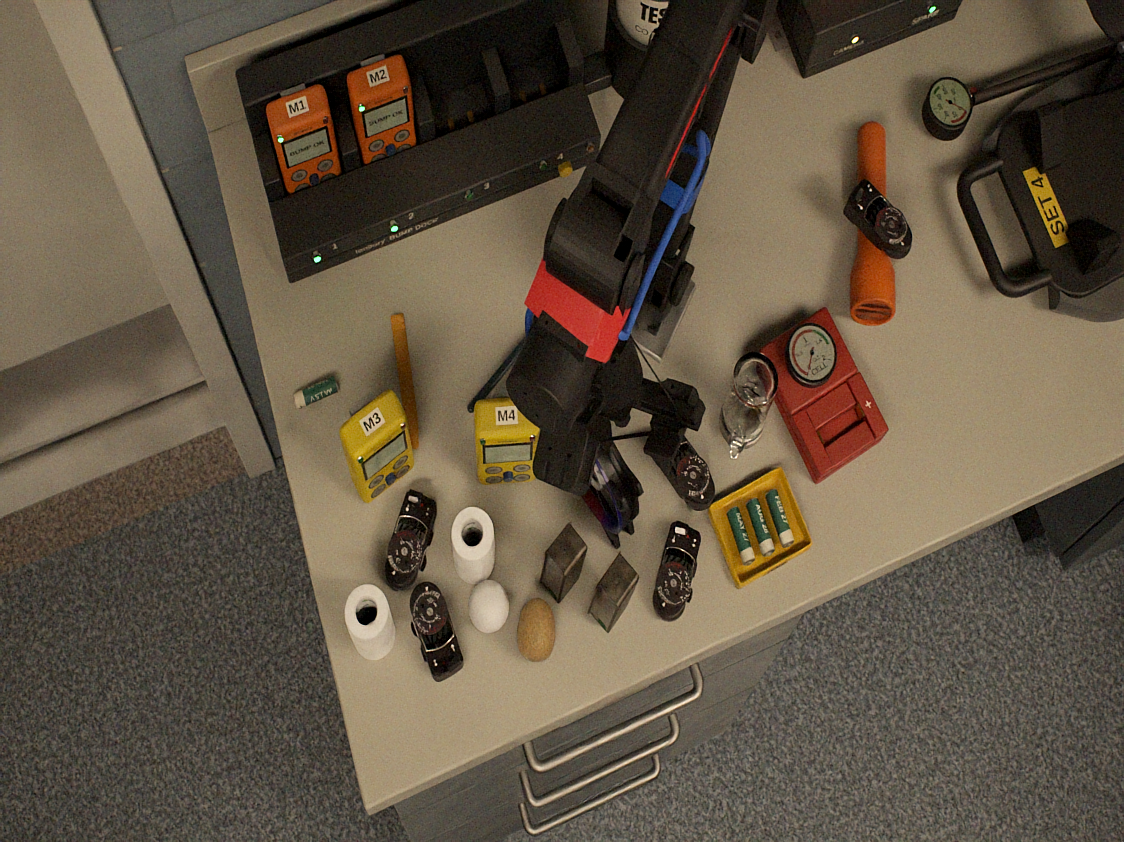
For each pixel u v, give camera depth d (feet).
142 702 7.167
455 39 4.659
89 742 7.096
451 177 4.718
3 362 6.714
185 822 6.988
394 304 4.736
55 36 4.272
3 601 7.308
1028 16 5.175
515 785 5.467
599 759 5.848
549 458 3.593
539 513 4.521
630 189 3.275
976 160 4.978
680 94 3.357
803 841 7.049
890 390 4.692
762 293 4.790
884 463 4.610
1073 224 4.763
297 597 7.361
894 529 4.540
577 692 4.344
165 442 7.592
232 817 7.002
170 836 6.965
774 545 4.505
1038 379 4.721
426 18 4.610
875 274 4.645
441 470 4.557
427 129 4.709
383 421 4.189
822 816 7.091
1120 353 4.760
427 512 4.435
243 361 6.540
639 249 3.351
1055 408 4.690
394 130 4.650
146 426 7.618
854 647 7.367
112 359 7.093
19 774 7.036
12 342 6.606
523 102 4.912
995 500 4.582
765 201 4.901
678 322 4.711
